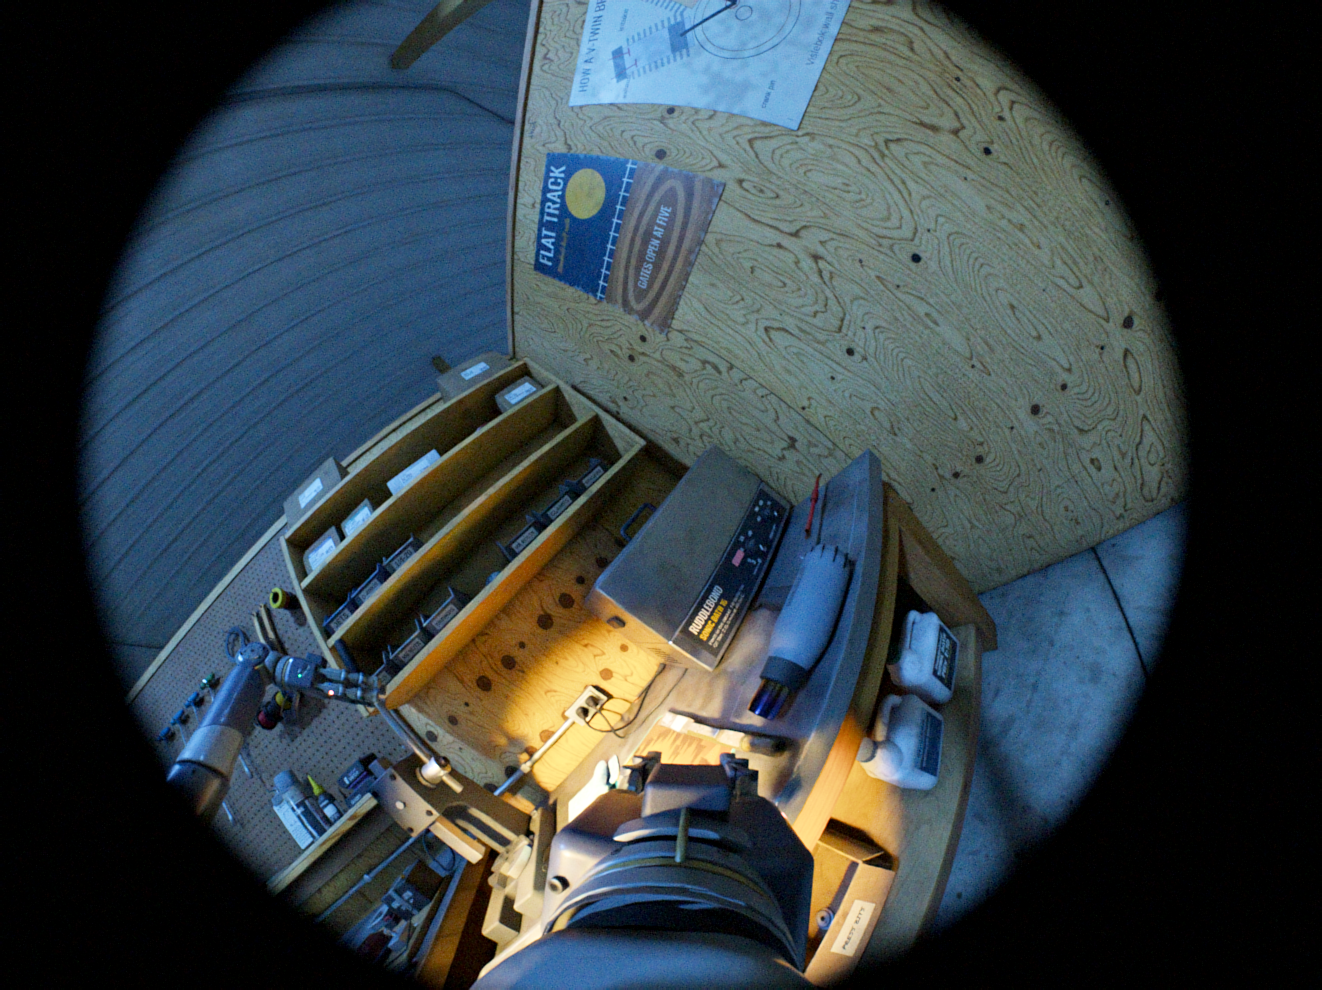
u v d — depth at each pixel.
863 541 0.317
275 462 1.116
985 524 0.358
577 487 0.736
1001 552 0.334
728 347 0.632
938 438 0.392
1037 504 0.228
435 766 0.221
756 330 0.561
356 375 1.533
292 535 0.402
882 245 0.276
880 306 0.351
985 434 0.298
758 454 0.772
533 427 0.943
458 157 0.973
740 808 0.057
